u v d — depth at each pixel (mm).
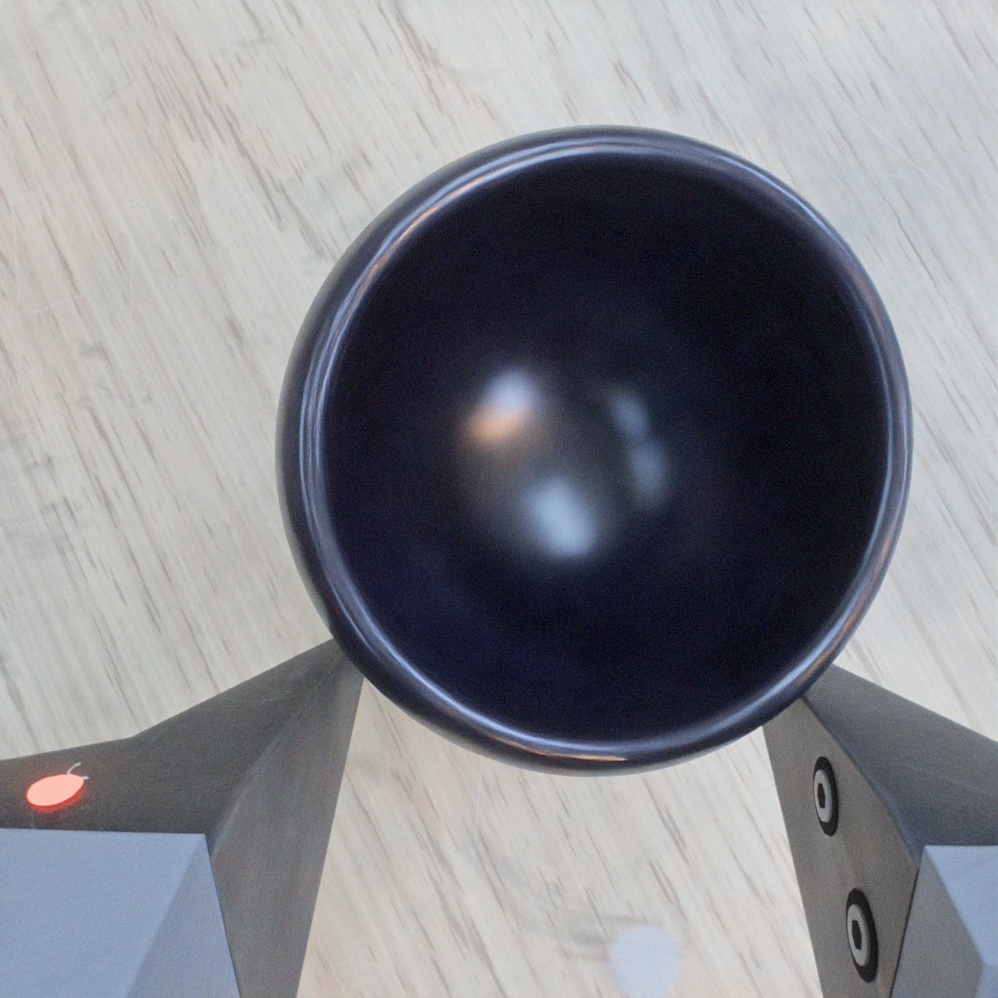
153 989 65
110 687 187
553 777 184
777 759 117
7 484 193
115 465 193
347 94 202
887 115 200
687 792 183
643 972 179
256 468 192
